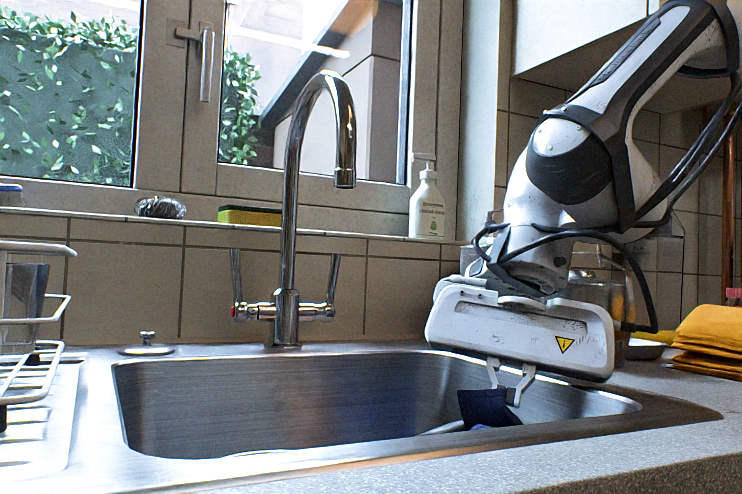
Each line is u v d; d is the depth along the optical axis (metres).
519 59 1.075
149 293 0.791
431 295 1.004
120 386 0.614
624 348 0.708
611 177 0.532
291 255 0.771
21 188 0.772
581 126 0.527
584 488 0.314
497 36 1.090
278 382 0.716
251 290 0.857
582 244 1.176
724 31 0.538
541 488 0.300
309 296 0.899
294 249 0.775
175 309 0.806
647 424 0.431
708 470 0.364
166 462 0.309
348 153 0.604
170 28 0.924
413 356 0.808
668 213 0.608
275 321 0.757
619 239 0.607
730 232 1.270
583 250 1.177
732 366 0.675
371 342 0.873
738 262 1.422
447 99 1.174
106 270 0.767
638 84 0.528
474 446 0.357
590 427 0.412
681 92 1.144
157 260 0.797
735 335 0.681
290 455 0.328
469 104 1.161
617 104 0.526
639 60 0.542
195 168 0.944
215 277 0.833
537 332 0.597
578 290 0.717
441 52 1.171
